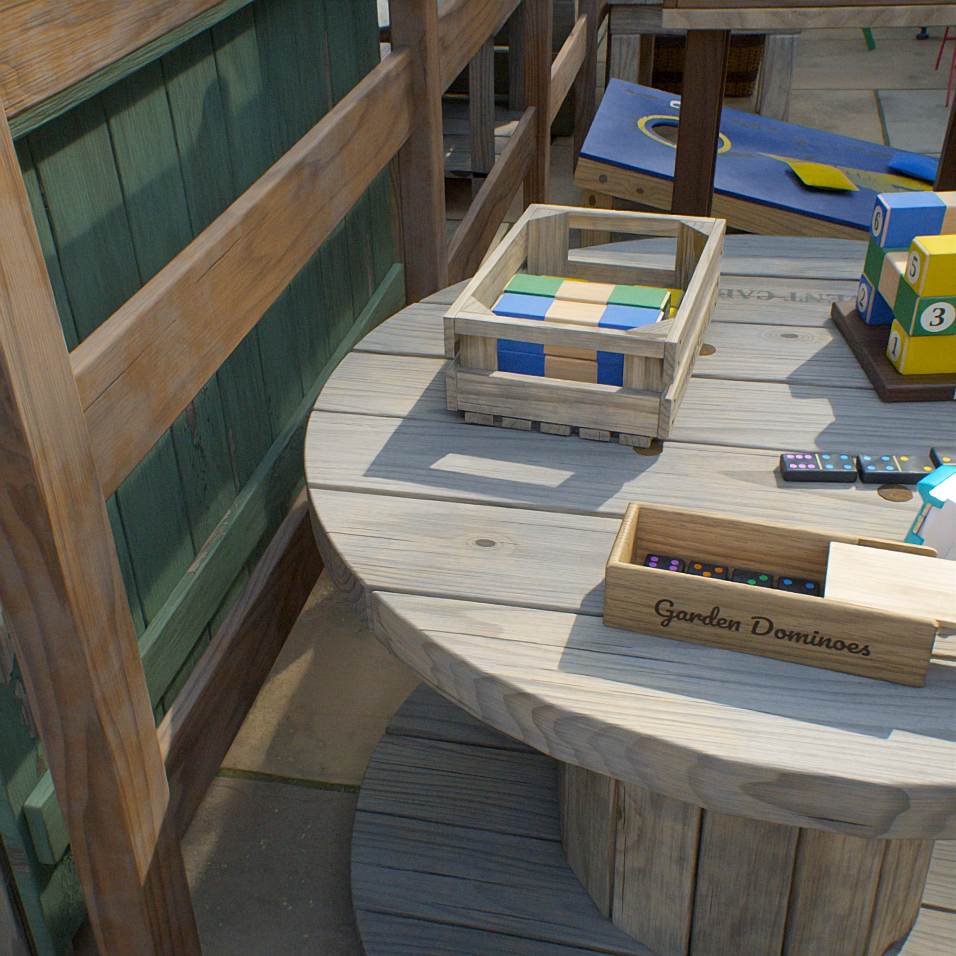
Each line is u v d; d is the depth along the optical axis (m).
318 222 1.098
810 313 1.140
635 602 0.738
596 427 0.940
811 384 1.026
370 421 0.985
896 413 0.977
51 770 0.770
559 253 1.133
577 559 0.819
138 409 0.783
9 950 1.095
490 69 2.711
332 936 1.204
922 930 1.149
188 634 1.223
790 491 0.882
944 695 0.702
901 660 0.699
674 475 0.904
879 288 1.045
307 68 1.460
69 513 0.675
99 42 0.703
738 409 0.989
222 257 0.893
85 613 0.704
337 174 1.140
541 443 0.949
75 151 0.964
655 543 0.795
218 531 1.294
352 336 1.696
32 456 0.634
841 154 2.729
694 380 1.034
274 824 1.323
